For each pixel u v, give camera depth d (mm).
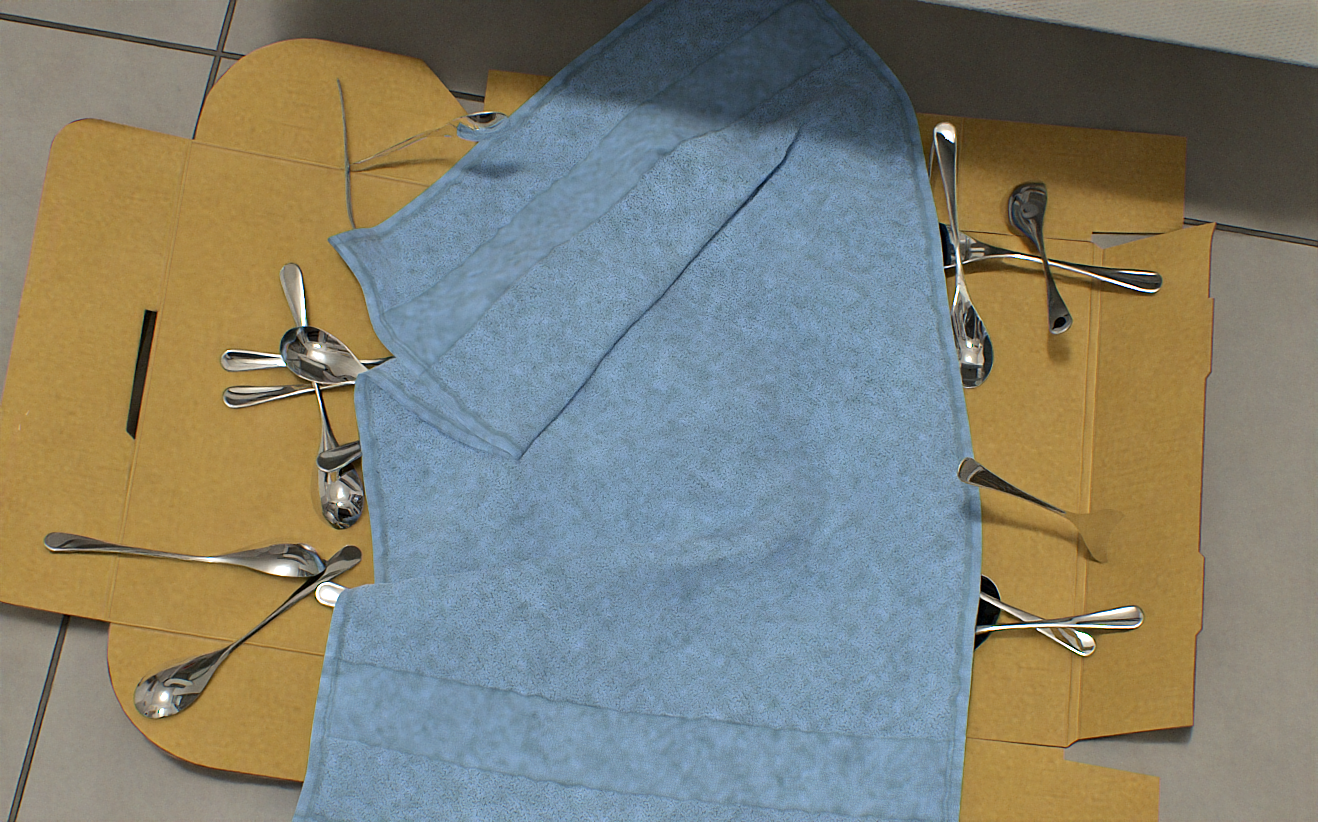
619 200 1447
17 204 1476
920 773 1361
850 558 1397
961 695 1366
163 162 1438
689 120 1474
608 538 1406
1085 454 1422
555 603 1368
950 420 1419
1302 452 1428
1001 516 1413
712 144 1465
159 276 1419
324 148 1460
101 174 1426
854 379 1421
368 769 1351
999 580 1402
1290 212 1473
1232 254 1465
